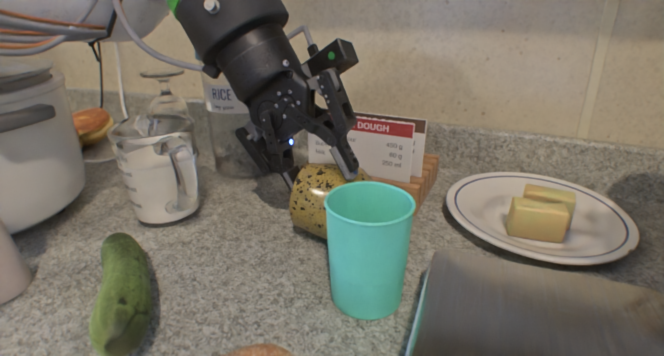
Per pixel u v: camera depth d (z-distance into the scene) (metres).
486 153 0.579
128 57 0.816
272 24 0.369
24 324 0.326
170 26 0.743
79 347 0.304
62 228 0.472
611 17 0.470
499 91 0.562
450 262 0.323
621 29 0.473
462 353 0.239
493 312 0.270
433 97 0.602
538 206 0.418
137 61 0.811
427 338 0.250
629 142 0.517
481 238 0.446
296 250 0.427
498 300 0.281
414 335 0.254
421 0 0.556
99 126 0.716
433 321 0.264
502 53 0.541
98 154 0.706
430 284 0.298
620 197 0.525
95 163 0.650
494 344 0.244
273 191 0.560
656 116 0.493
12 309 0.342
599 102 0.514
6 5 0.327
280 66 0.364
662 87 0.479
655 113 0.492
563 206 0.418
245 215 0.498
